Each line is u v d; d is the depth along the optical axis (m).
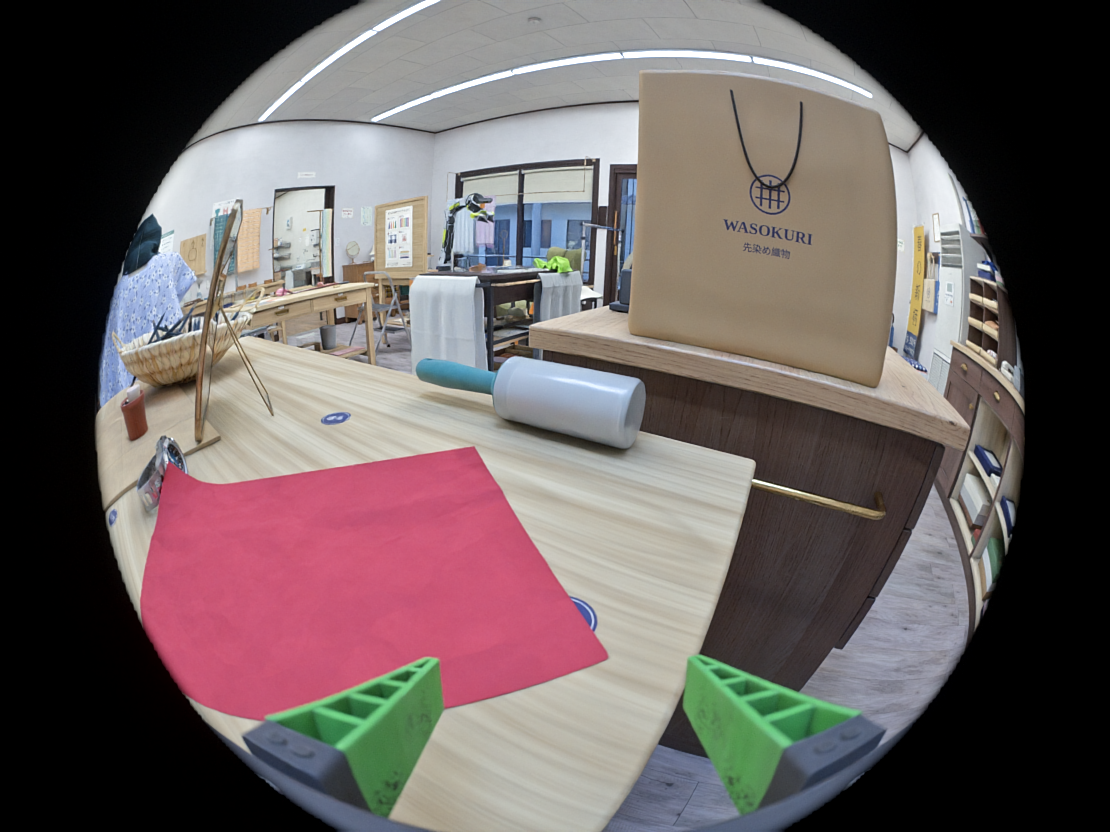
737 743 0.063
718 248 0.433
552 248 4.435
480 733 0.124
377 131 4.756
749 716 0.062
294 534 0.216
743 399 0.458
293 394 0.436
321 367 0.536
